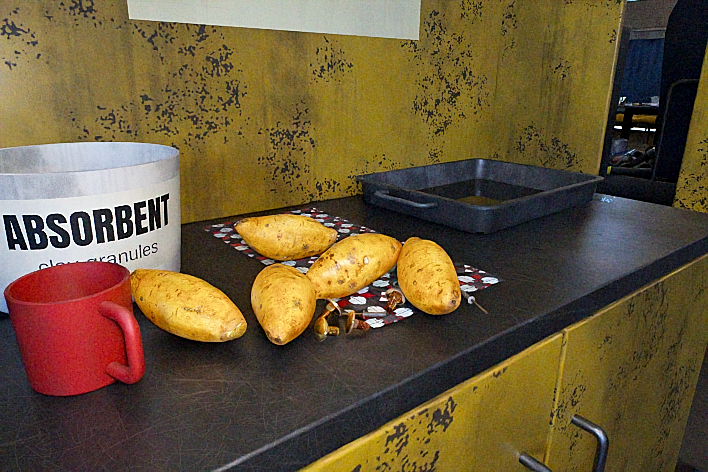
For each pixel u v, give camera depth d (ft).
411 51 2.959
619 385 2.065
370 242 1.547
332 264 1.503
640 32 29.826
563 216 2.572
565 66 3.093
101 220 1.386
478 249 2.062
